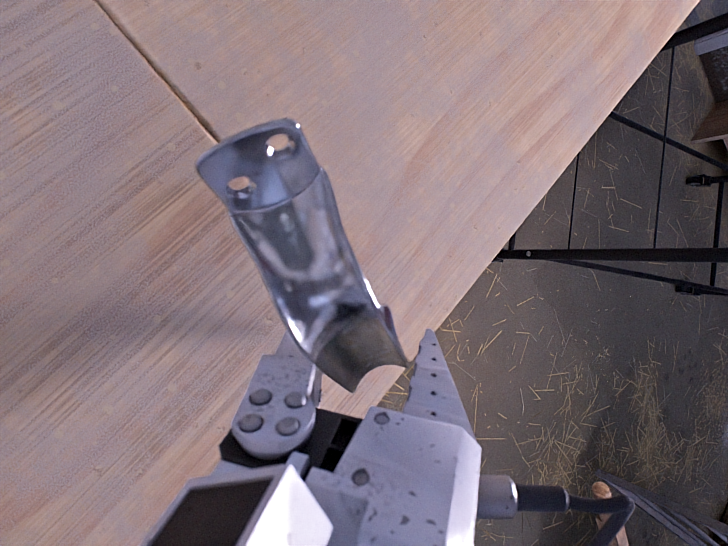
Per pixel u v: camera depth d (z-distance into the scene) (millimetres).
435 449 121
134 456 230
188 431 243
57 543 215
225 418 252
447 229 323
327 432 130
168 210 235
